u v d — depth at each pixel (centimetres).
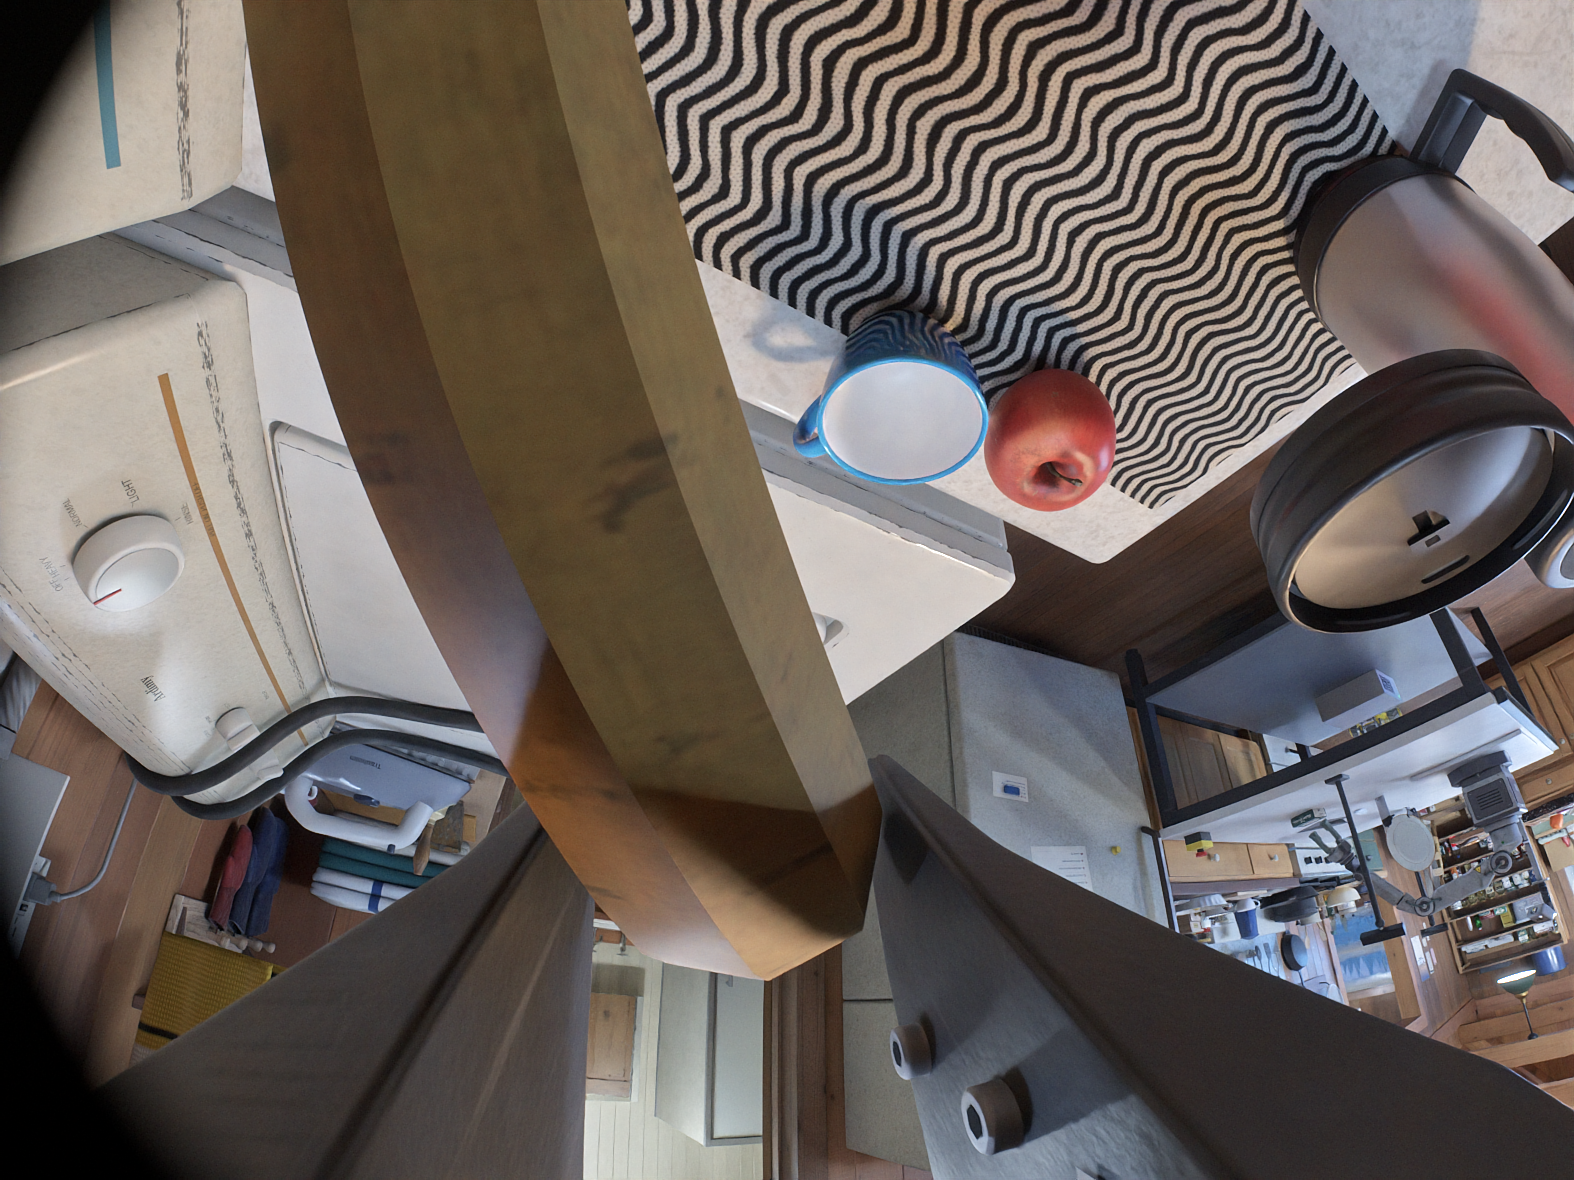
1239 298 27.6
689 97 19.8
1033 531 41.3
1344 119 20.4
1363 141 21.0
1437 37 17.3
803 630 5.1
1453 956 524.9
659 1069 293.9
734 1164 285.3
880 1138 144.5
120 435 19.4
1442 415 11.0
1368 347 21.2
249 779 50.7
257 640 39.2
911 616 48.4
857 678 56.1
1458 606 244.8
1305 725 275.6
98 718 27.9
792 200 23.5
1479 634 271.4
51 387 14.8
